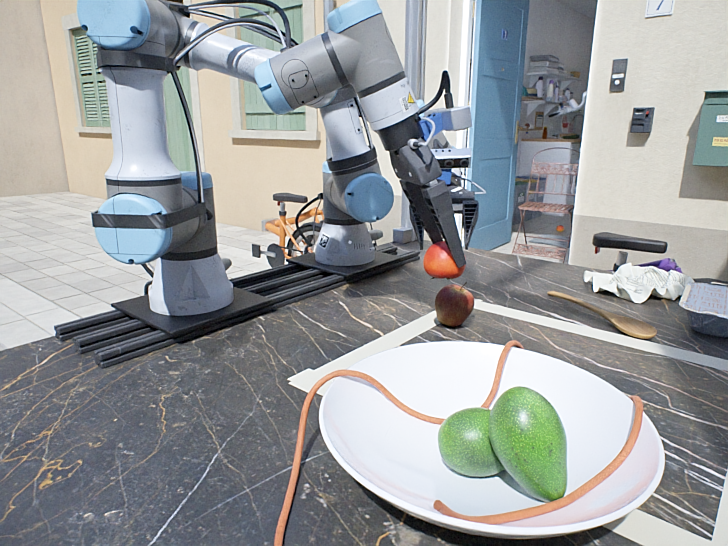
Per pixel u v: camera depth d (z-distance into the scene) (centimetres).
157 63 60.6
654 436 40.6
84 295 325.7
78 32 700.3
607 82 293.8
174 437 51.3
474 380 55.2
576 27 704.6
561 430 38.7
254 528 39.8
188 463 47.4
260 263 401.0
